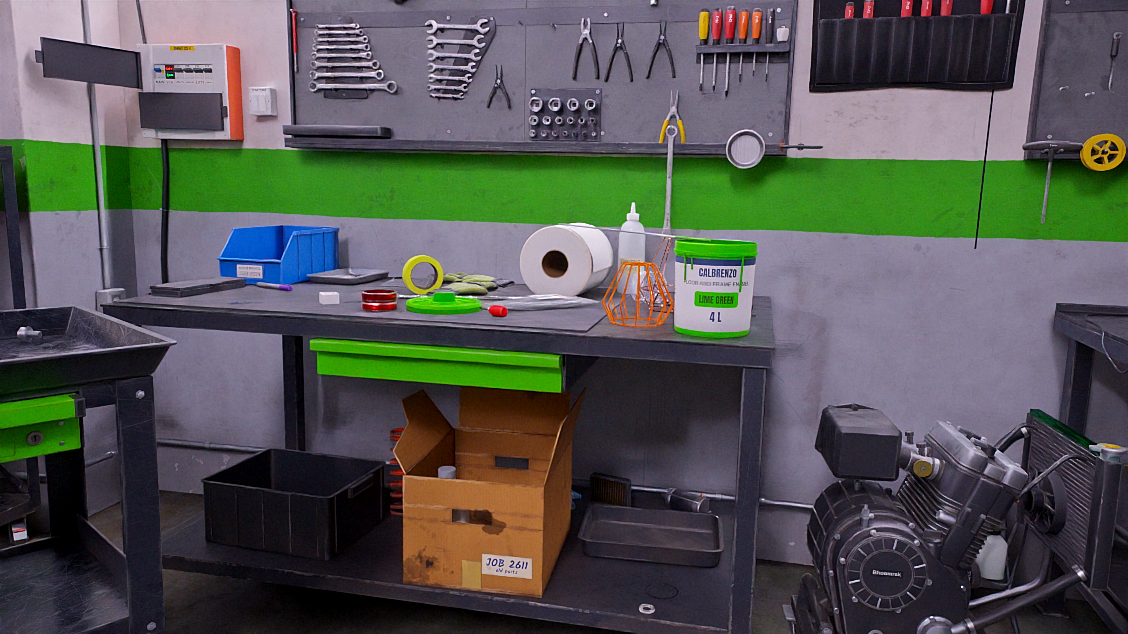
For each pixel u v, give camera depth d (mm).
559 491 2139
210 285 2263
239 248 2555
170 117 2787
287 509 2141
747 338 1791
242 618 2242
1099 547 1717
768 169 2478
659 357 1765
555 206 2639
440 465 2248
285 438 2869
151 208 2966
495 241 2701
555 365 1796
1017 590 2119
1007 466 1789
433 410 2317
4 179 2444
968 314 2416
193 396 3045
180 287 2165
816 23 2383
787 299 2522
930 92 2352
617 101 2525
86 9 2729
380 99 2693
